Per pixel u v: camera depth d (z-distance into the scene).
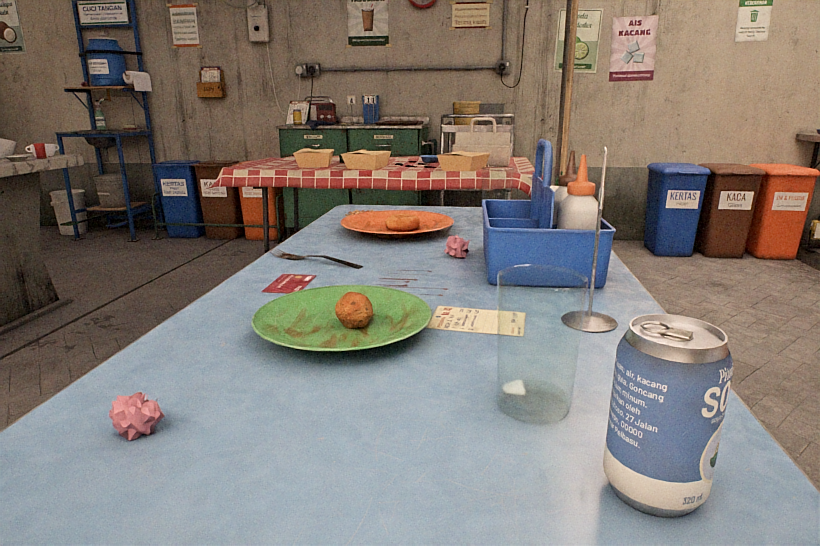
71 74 4.374
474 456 0.399
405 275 0.827
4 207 2.520
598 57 3.841
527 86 3.957
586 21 3.784
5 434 0.426
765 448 0.406
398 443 0.415
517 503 0.351
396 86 4.076
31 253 2.683
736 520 0.335
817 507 0.345
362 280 0.804
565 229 0.737
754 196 3.527
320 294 0.692
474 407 0.464
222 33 4.129
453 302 0.713
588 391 0.489
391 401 0.474
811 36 3.632
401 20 3.939
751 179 3.495
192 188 4.190
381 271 0.847
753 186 3.507
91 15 4.159
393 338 0.563
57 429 0.433
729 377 0.312
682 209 3.612
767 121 3.816
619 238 4.184
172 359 0.554
